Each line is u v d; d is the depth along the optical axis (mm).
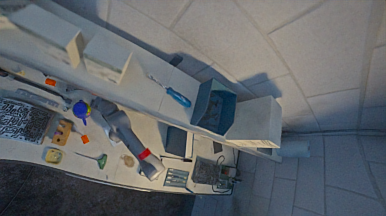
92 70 325
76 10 358
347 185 622
